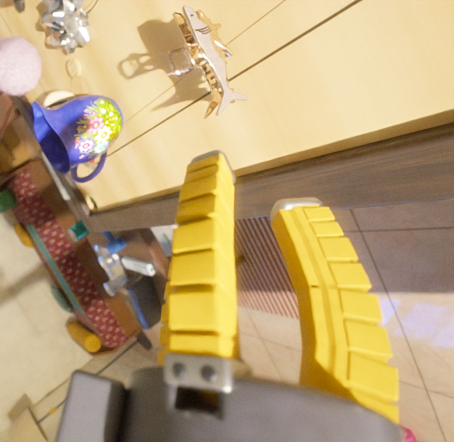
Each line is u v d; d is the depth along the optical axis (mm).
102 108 438
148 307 1234
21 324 3255
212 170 133
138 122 449
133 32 370
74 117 426
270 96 275
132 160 511
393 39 189
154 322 1263
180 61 336
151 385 98
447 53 172
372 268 876
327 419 72
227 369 83
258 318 1427
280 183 291
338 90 229
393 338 920
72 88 551
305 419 72
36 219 2573
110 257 1469
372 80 209
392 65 196
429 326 814
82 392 112
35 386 3242
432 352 838
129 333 2755
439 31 170
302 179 271
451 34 166
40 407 3141
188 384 88
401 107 203
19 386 3194
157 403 93
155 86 386
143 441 90
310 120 257
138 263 1213
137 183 534
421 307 810
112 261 1466
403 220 752
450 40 168
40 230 2580
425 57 181
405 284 819
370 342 107
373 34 196
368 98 216
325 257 130
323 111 245
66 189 786
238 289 1438
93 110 432
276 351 1435
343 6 202
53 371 3312
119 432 105
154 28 342
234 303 108
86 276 2640
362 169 227
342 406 73
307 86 246
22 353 3232
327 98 238
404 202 214
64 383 3313
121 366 3058
